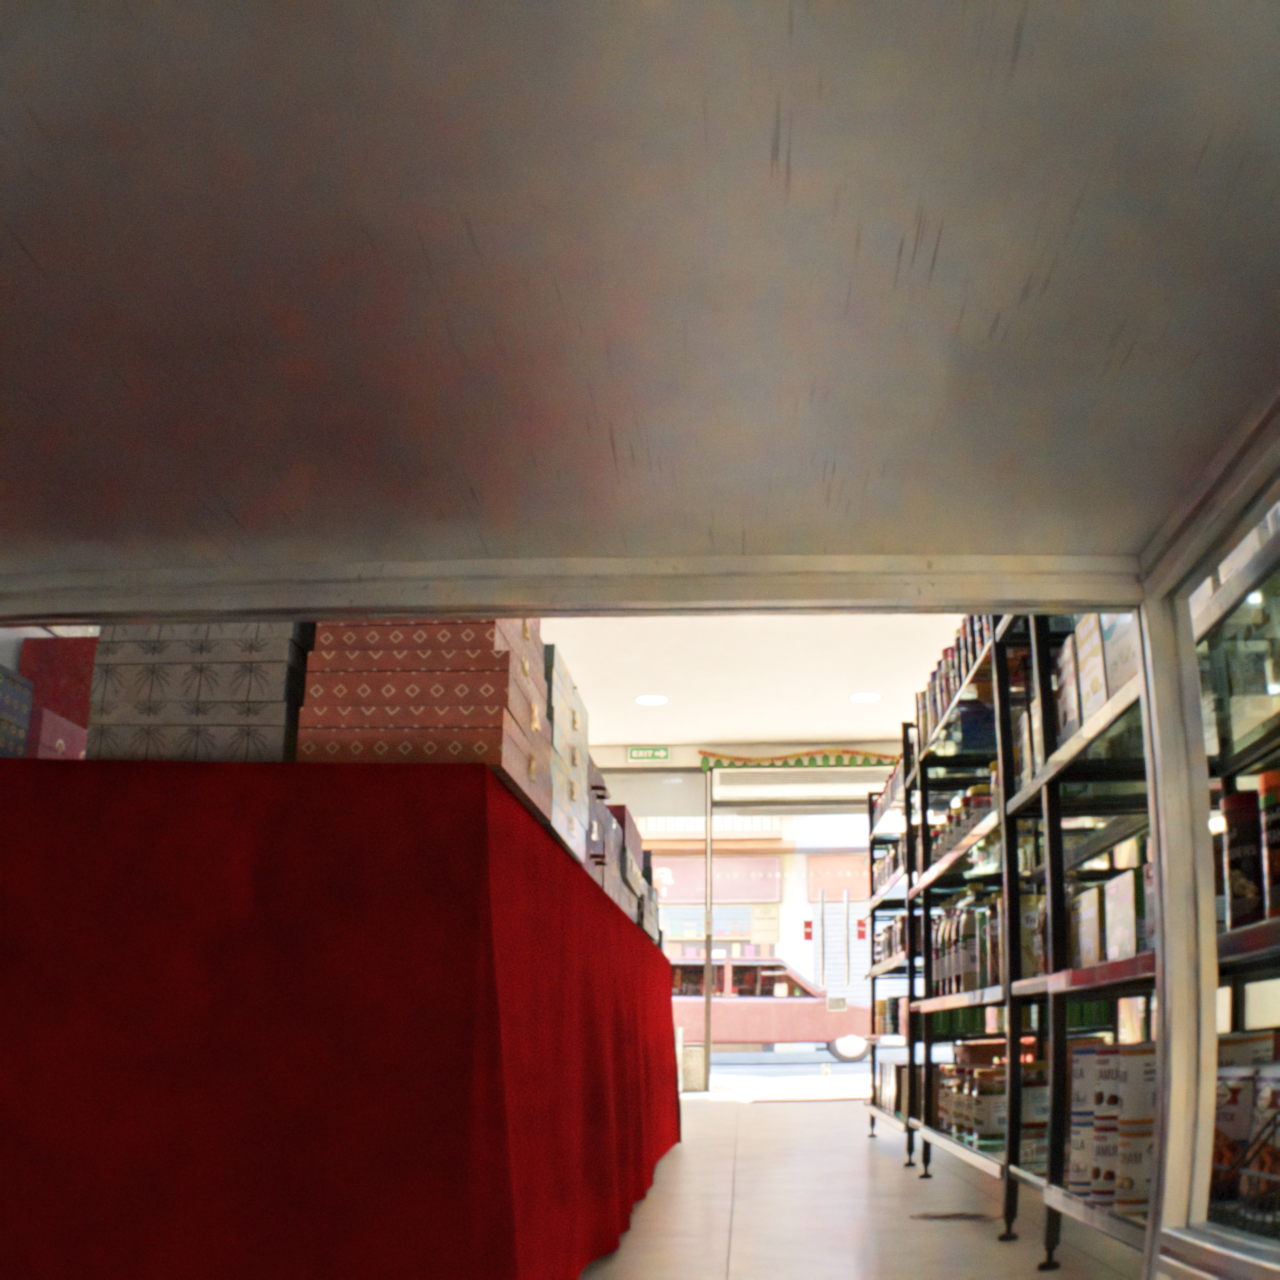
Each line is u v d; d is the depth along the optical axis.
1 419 0.933
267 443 0.993
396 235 0.724
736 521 1.142
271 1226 1.197
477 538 1.188
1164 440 0.954
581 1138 2.003
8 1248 1.204
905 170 0.654
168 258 0.735
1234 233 0.676
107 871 1.343
